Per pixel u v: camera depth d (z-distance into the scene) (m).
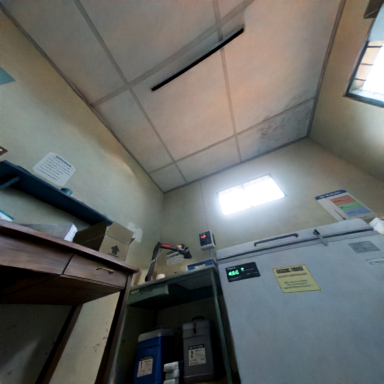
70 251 0.878
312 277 1.019
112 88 2.064
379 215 1.765
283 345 0.905
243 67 2.051
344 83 1.994
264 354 0.911
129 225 2.043
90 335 1.306
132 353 1.594
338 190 2.056
